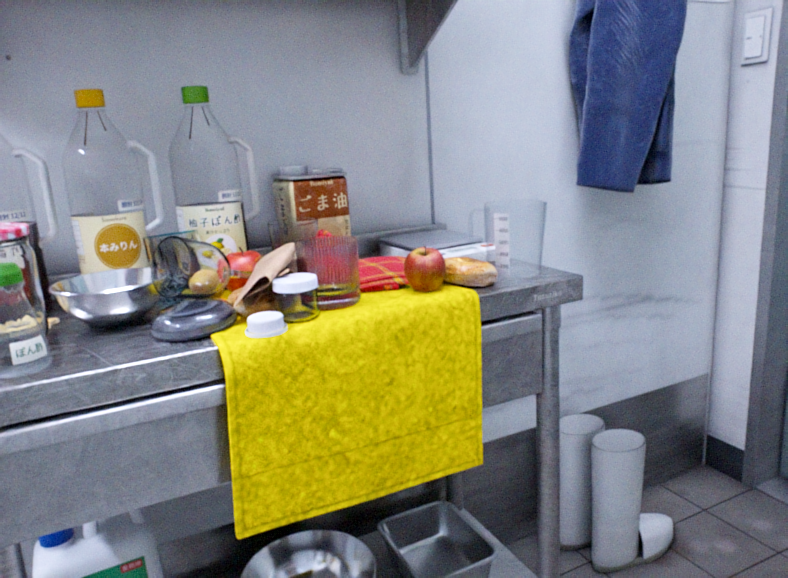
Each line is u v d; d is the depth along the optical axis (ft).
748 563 4.794
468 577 3.680
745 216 5.392
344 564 3.874
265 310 2.667
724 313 5.730
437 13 3.569
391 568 4.020
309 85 3.738
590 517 5.007
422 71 4.044
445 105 4.163
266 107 3.651
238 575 4.139
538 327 3.032
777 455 5.808
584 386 5.234
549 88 4.506
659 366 5.598
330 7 3.706
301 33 3.660
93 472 2.345
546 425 3.366
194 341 2.455
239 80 3.557
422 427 2.817
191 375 2.347
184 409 2.340
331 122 3.840
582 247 4.933
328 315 2.636
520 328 2.984
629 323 5.327
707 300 5.716
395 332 2.669
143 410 2.274
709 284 5.686
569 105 4.613
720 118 5.342
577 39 4.426
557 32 4.445
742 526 5.221
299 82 3.708
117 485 2.394
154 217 3.495
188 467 2.505
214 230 3.185
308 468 2.570
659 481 5.898
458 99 4.198
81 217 2.965
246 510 2.462
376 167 4.027
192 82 3.450
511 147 4.459
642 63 4.366
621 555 4.739
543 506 3.496
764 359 5.434
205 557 4.011
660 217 5.248
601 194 4.914
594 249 4.993
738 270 5.534
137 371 2.258
